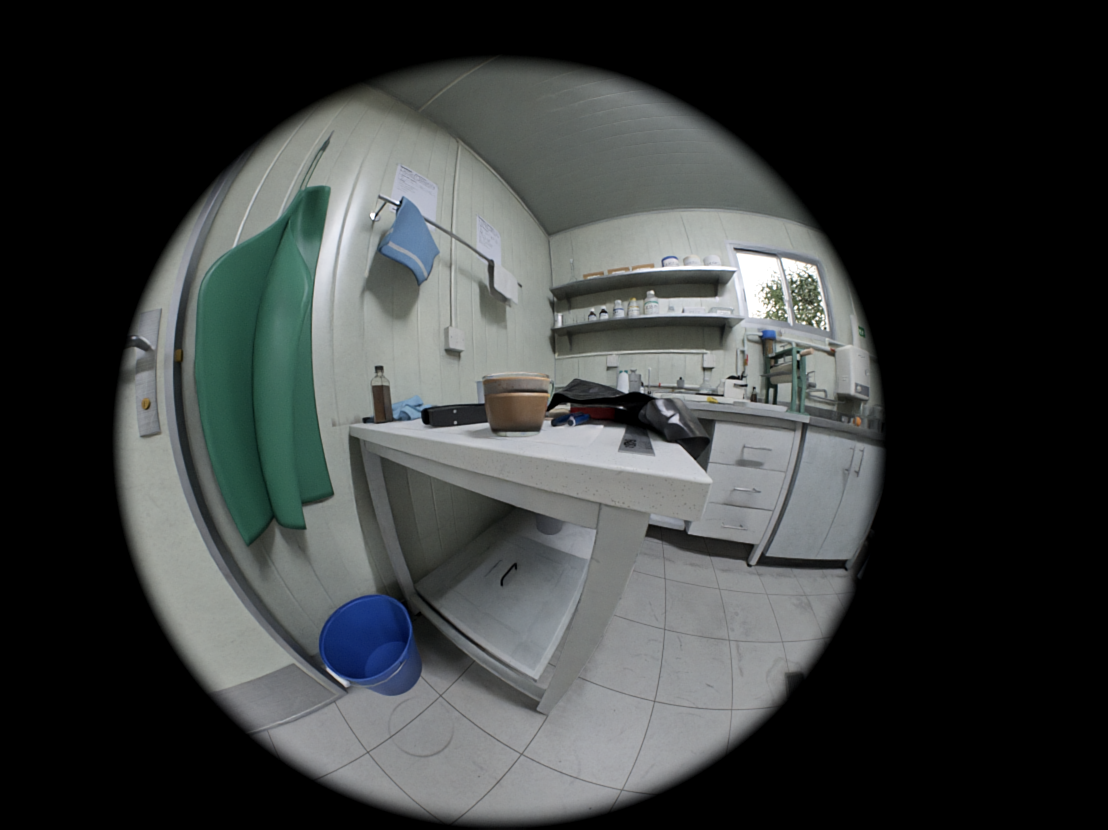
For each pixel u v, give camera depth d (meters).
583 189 0.808
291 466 0.297
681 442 0.197
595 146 0.436
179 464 0.101
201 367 0.132
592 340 1.434
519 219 1.000
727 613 0.422
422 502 0.725
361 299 0.451
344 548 0.490
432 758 0.160
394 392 0.592
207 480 0.198
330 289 0.375
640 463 0.122
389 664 0.433
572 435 0.217
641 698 0.278
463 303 0.765
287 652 0.201
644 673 0.357
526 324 1.207
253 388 0.249
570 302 1.450
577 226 1.208
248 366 0.251
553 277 1.461
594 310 1.364
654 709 0.227
